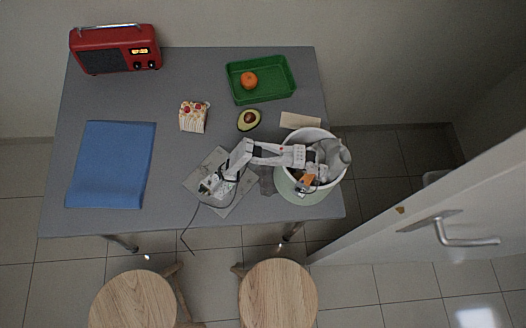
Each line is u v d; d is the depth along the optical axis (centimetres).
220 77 117.5
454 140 197.0
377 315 159.0
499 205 62.6
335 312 157.9
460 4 114.9
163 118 109.0
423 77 153.8
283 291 117.6
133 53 105.1
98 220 94.1
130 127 105.7
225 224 97.0
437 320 160.5
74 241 160.0
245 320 112.6
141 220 95.2
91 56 102.8
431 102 175.8
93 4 101.9
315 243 170.1
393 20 119.1
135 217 95.4
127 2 102.3
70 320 146.7
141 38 102.1
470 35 130.0
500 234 96.4
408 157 195.3
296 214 100.1
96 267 156.3
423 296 164.4
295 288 118.3
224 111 112.1
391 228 79.6
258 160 78.8
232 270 154.9
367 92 161.3
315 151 83.1
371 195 183.5
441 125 201.5
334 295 160.9
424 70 148.8
